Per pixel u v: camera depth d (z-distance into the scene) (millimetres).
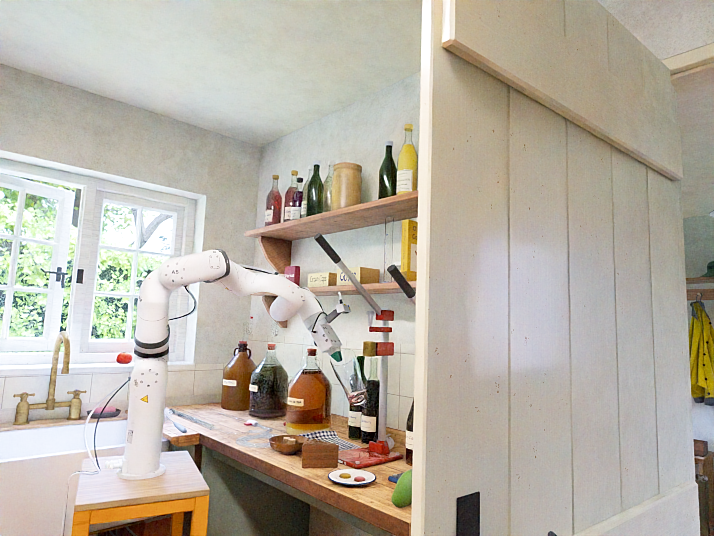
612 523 805
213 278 1386
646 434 956
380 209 1680
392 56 1766
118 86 2070
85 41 1741
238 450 1548
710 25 1158
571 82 820
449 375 605
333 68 1863
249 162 2659
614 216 937
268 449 1560
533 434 711
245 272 1482
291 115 2295
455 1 633
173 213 2509
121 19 1605
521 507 679
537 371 730
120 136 2206
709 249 3816
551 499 728
